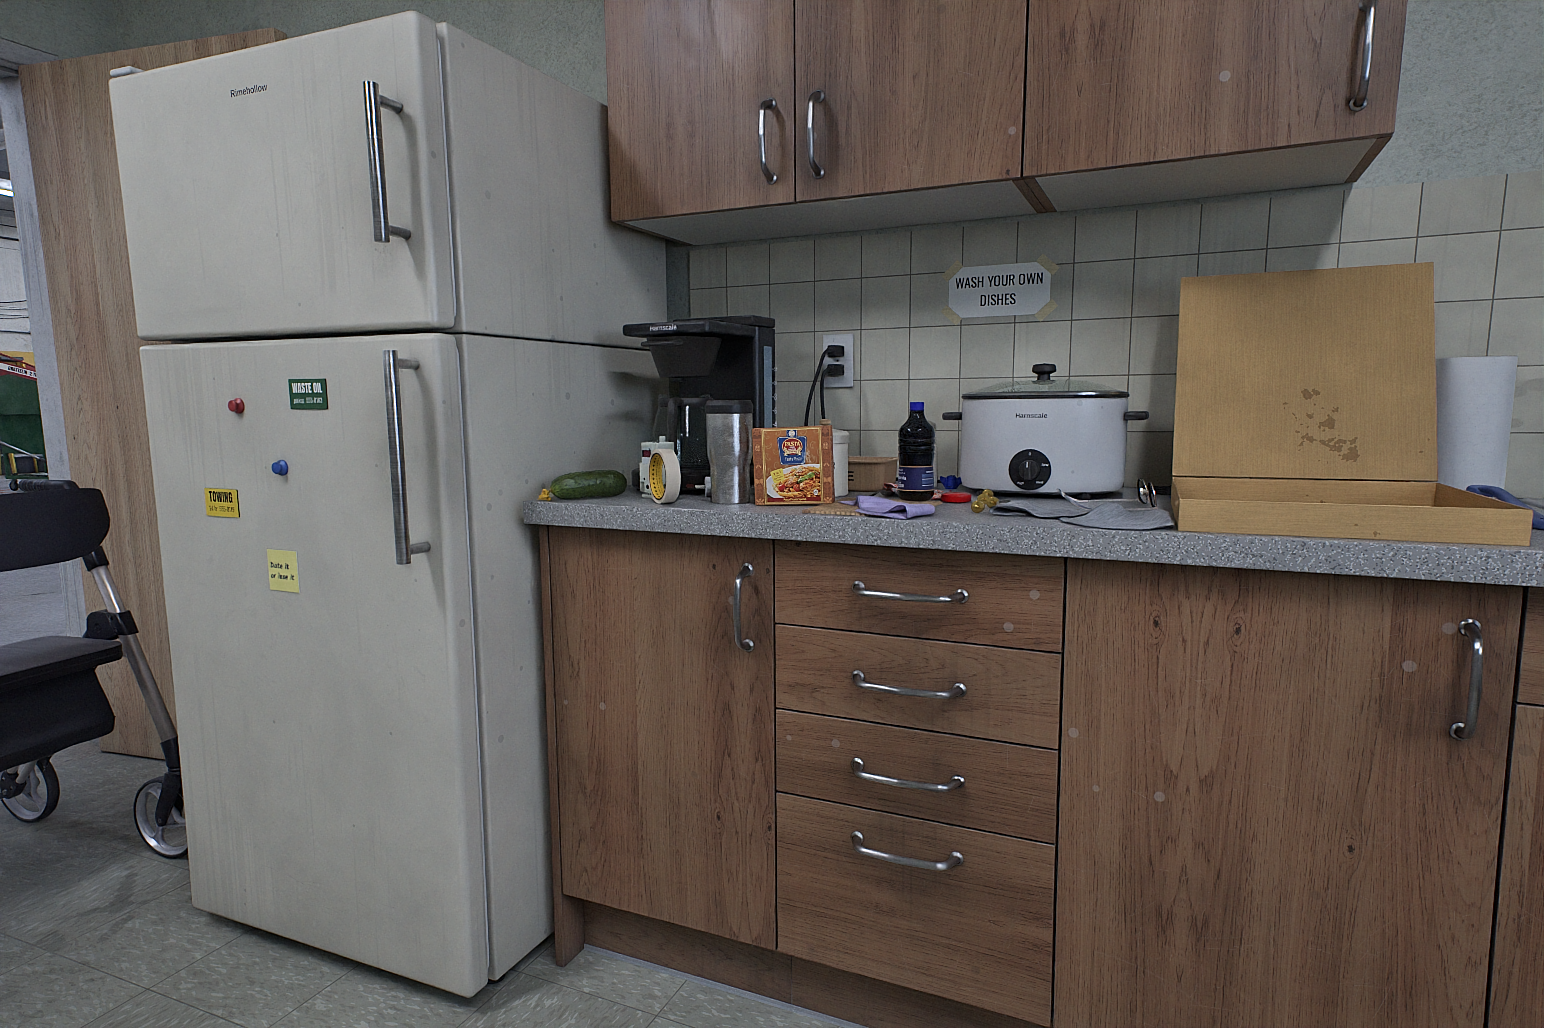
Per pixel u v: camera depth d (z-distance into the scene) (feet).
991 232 5.877
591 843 5.477
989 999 4.530
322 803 5.515
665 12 5.519
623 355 6.269
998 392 5.147
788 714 4.803
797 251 6.446
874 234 6.219
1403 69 4.922
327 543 5.219
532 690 5.546
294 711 5.519
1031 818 4.324
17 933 6.198
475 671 5.139
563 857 5.584
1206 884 4.034
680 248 6.854
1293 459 4.716
